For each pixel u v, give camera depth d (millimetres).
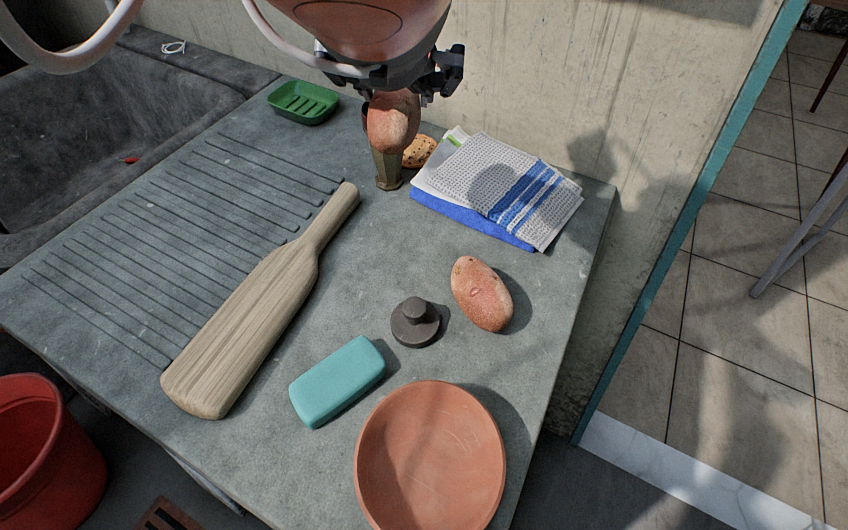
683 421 1270
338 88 859
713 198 1882
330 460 430
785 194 1908
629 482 1163
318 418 437
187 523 1084
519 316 540
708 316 1500
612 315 872
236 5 857
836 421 1279
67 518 1026
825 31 2946
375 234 622
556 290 566
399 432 431
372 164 720
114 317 527
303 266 543
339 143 754
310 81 883
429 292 560
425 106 479
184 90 888
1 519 890
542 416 463
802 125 2250
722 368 1378
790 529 1102
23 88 881
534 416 462
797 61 2692
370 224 634
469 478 410
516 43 645
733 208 1845
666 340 1438
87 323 521
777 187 1936
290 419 455
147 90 950
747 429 1259
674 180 653
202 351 463
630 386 1334
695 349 1419
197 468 427
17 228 902
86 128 1000
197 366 453
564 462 1192
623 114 632
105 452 1185
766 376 1364
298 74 887
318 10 179
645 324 1475
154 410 458
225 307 500
